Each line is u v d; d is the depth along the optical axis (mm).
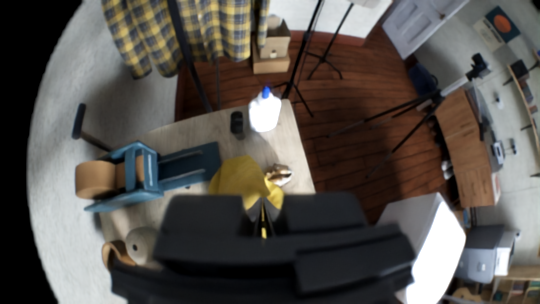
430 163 1716
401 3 1530
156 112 688
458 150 1454
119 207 229
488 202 1138
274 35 1279
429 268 715
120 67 308
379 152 1516
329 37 1573
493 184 1085
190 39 429
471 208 1524
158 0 187
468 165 1358
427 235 747
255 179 192
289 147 389
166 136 315
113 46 217
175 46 415
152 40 297
